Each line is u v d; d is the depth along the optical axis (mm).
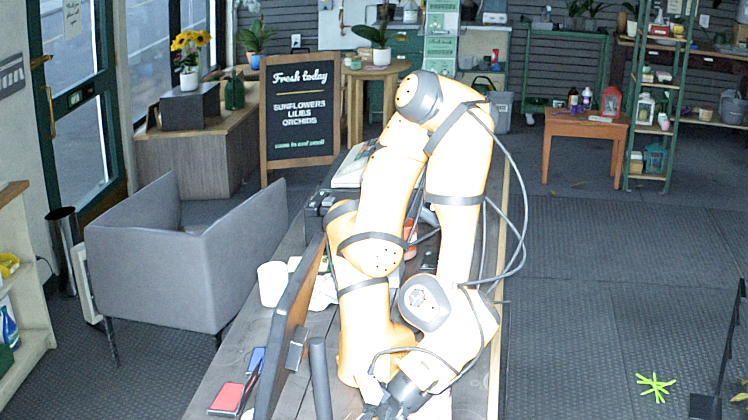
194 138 4494
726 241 4867
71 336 3340
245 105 4995
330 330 1884
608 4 6268
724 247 4787
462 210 1376
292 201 4792
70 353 3225
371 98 6136
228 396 1608
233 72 4768
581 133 5136
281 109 4698
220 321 2944
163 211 3116
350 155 2517
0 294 2700
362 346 1659
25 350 3008
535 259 4362
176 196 3256
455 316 1333
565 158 5861
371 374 1340
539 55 6516
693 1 4598
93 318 3316
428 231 2392
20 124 3031
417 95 1328
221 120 4685
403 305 1338
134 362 3223
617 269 4364
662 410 3350
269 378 1217
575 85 6718
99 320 3356
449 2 4640
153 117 4485
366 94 6494
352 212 1533
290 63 4584
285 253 2202
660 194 5427
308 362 1766
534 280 4168
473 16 5903
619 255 4515
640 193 5396
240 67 6074
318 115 4796
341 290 1595
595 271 4315
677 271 4430
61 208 3488
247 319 1891
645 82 4954
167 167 4583
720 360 3723
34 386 2990
